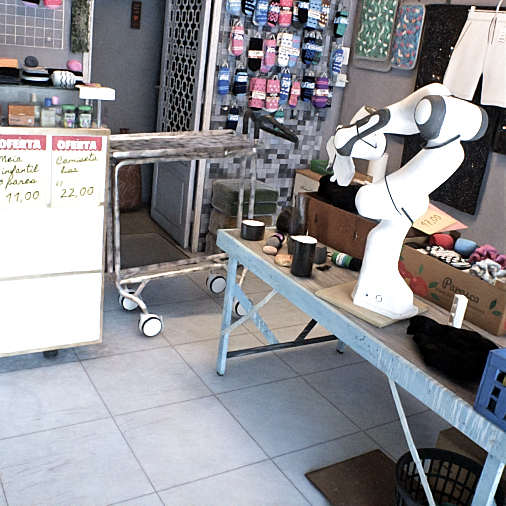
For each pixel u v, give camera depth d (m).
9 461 1.977
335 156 2.140
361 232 2.332
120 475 1.992
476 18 3.201
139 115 4.896
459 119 1.582
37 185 2.254
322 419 2.457
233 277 2.514
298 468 2.146
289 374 2.768
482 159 3.319
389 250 1.857
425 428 2.483
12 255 2.302
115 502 1.872
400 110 1.759
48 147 2.230
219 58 3.744
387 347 1.678
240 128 4.002
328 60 4.155
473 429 1.413
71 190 2.331
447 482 2.039
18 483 1.887
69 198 2.338
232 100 3.869
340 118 4.391
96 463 2.031
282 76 3.973
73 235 2.406
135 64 4.728
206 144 2.850
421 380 1.554
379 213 1.794
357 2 4.133
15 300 2.372
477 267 1.948
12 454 2.011
